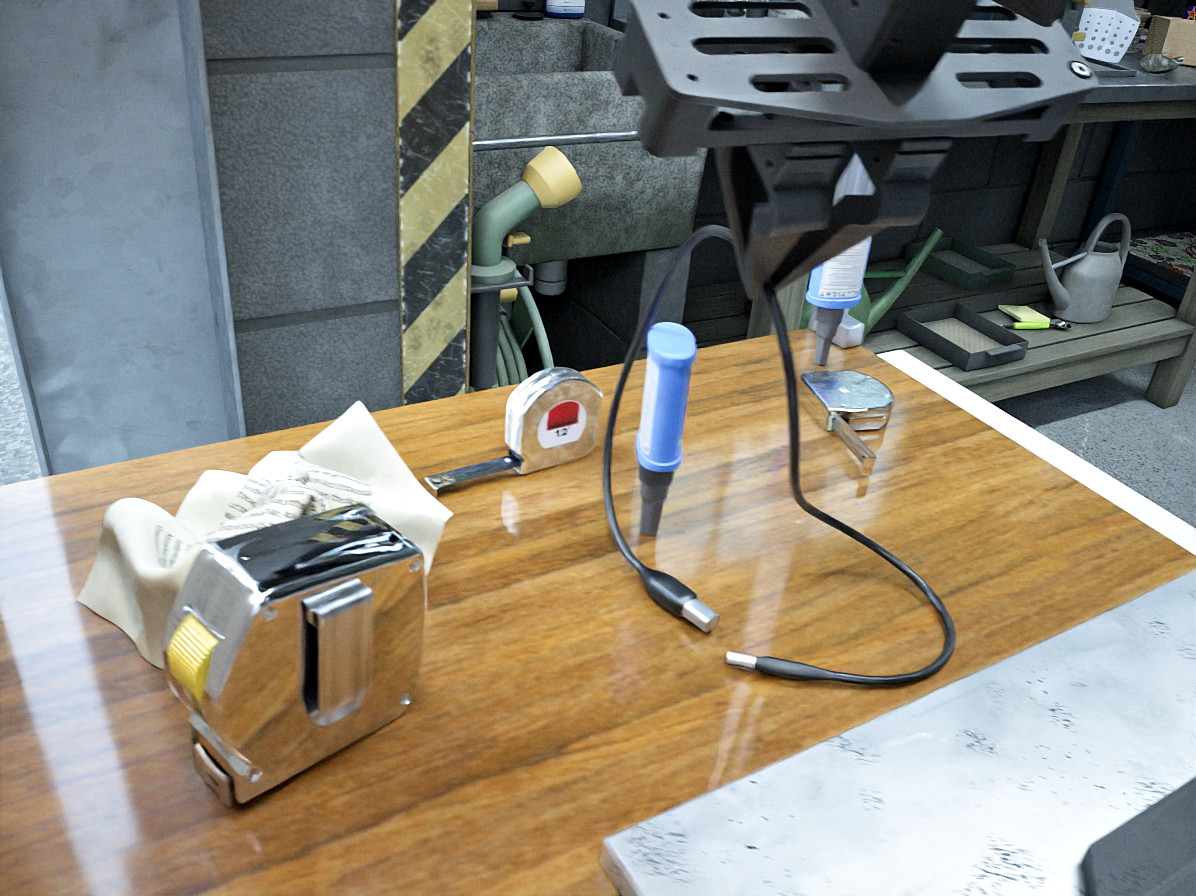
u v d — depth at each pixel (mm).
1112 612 478
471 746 398
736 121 286
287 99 731
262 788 361
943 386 708
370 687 384
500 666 437
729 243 2440
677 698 429
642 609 477
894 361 737
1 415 2150
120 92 690
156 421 824
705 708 426
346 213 797
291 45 713
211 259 753
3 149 671
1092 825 369
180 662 333
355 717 385
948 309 2358
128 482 529
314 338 837
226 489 478
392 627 380
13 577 458
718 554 517
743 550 522
